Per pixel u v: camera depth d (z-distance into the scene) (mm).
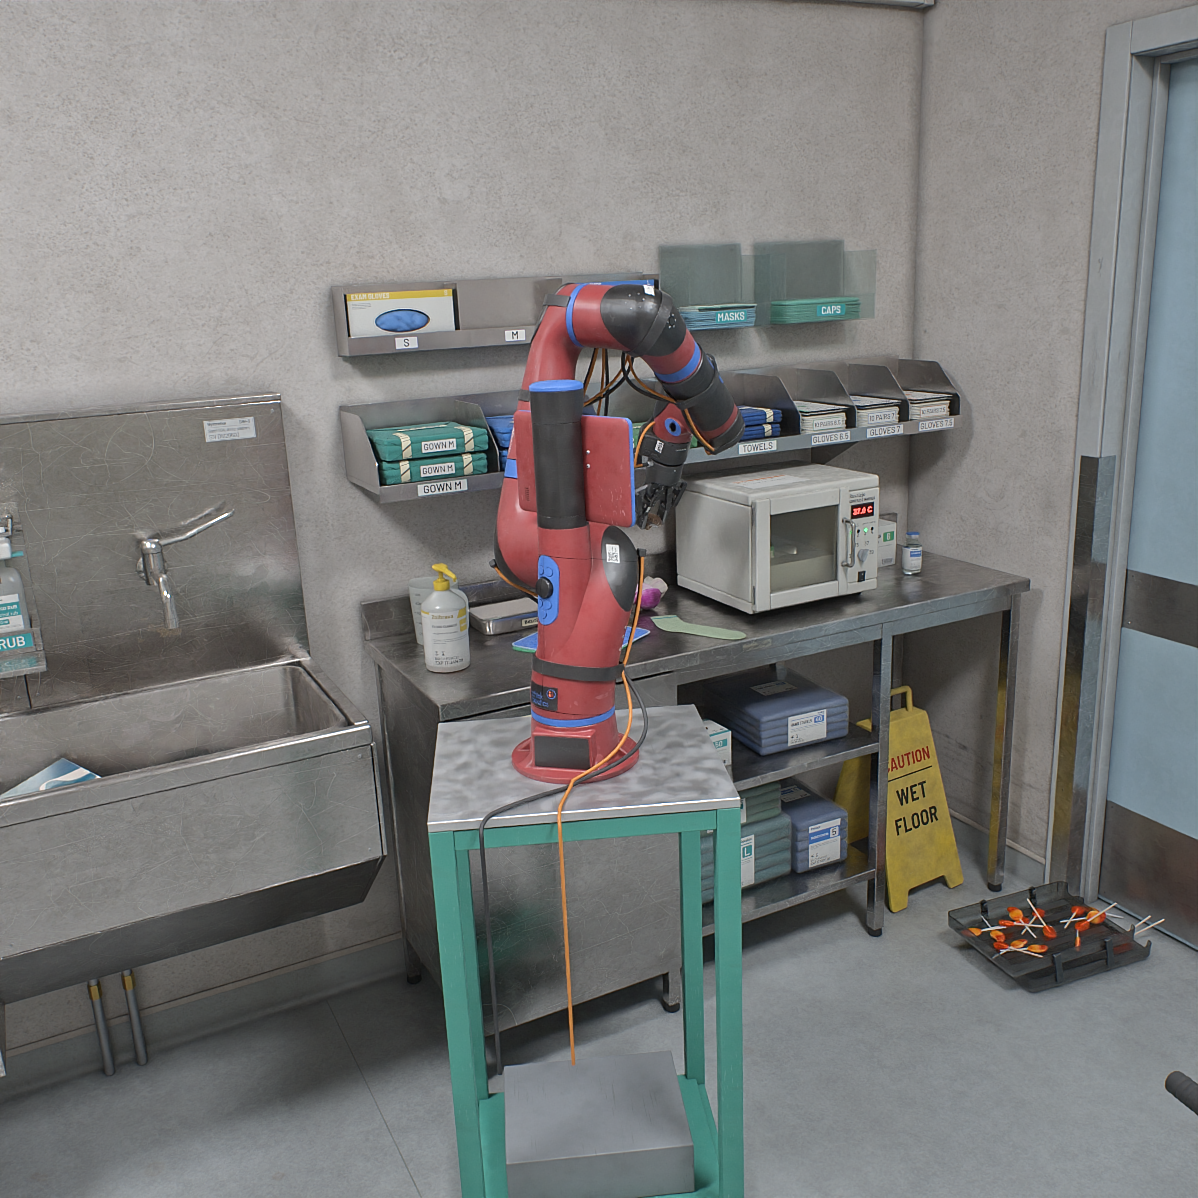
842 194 2982
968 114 2894
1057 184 2691
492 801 1712
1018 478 2943
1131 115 2498
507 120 2530
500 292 2601
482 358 2628
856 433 2849
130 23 2156
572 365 1933
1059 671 2926
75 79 2135
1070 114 2628
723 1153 1859
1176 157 2524
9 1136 2382
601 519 1711
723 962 1761
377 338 2410
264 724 2479
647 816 1684
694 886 2124
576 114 2600
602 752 1795
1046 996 2679
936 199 3037
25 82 2100
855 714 3424
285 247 2375
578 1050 2566
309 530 2533
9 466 2159
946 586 2844
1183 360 2589
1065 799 2961
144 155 2217
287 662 2488
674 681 2441
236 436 2338
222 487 2348
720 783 1737
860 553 2735
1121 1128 2264
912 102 3019
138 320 2278
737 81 2768
